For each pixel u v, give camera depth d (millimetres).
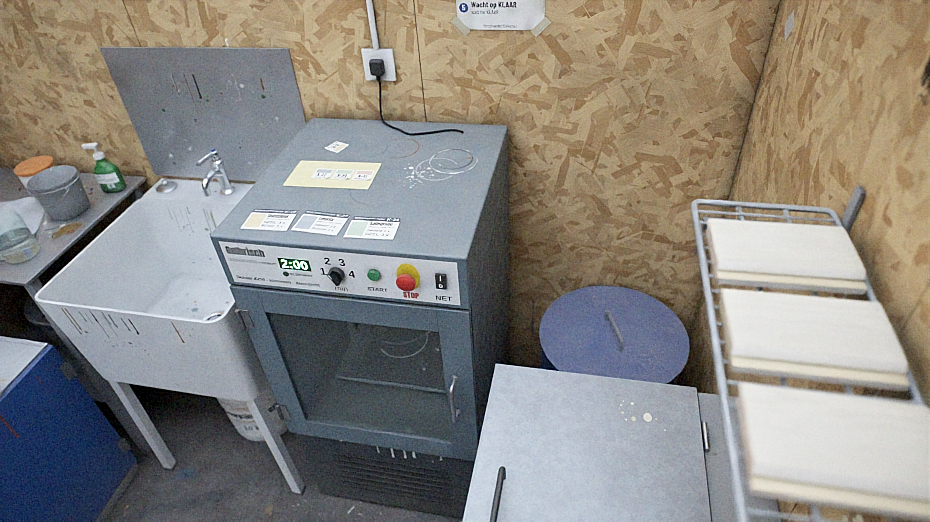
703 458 1079
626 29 1356
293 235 1230
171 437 2182
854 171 840
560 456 1101
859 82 845
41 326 1874
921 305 646
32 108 1886
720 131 1462
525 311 1999
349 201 1316
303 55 1569
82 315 1502
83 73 1756
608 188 1632
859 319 671
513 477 1074
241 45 1588
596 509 1018
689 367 1888
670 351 1549
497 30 1420
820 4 1020
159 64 1675
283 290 1315
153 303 1933
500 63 1471
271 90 1654
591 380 1233
